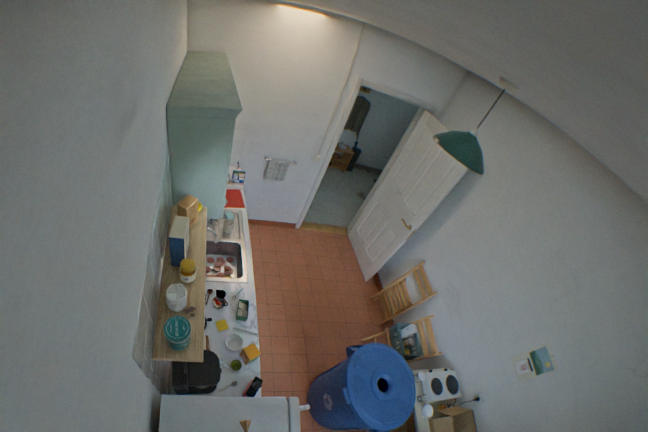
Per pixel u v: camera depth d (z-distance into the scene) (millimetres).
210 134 1025
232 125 978
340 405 1762
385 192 2485
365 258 3028
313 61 1521
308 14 1177
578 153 538
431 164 1730
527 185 941
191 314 1006
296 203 3051
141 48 457
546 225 853
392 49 1235
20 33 126
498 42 141
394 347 2140
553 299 846
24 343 220
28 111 174
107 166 398
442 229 1893
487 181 1287
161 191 987
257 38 1423
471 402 1490
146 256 815
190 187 1312
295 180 2734
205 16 1293
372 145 3876
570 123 280
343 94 1731
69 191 284
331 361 2575
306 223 3495
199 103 922
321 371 2527
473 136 619
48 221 248
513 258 1154
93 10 215
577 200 614
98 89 302
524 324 1071
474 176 1408
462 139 645
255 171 2686
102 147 363
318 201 3761
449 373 1673
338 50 1384
